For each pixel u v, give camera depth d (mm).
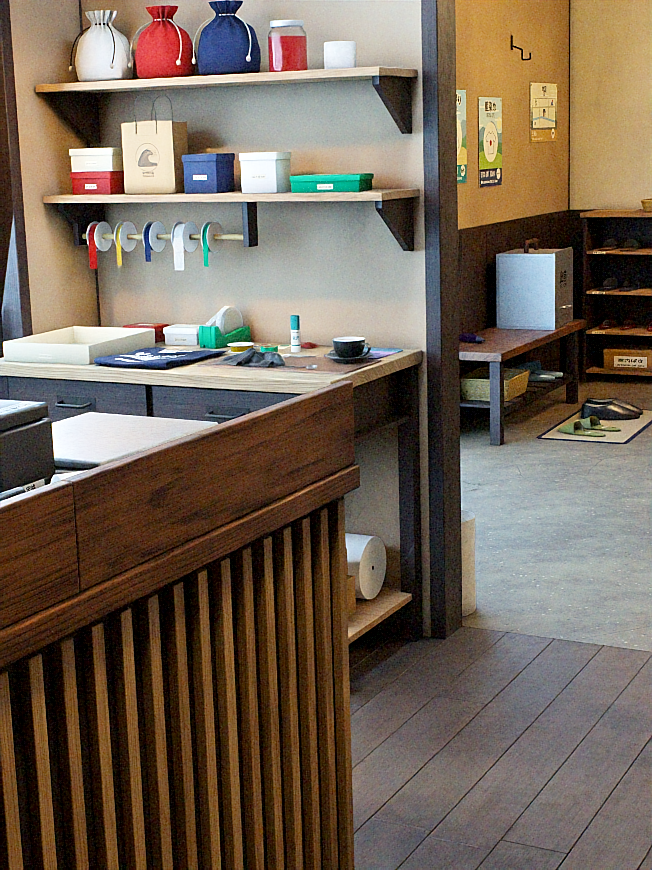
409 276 3825
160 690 1752
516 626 4069
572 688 3608
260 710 2009
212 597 1875
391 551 4009
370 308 3895
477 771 3155
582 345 7919
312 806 2137
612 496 5475
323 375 3471
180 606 1779
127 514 1648
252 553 1960
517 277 6986
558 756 3218
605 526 5065
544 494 5535
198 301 4141
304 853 2159
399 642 3969
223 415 3514
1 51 3850
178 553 1734
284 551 2008
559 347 8139
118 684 1689
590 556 4715
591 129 7985
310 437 2031
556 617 4134
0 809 1508
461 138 6672
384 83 3578
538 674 3707
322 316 3967
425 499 3930
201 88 4003
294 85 3871
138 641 1731
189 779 1825
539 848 2808
